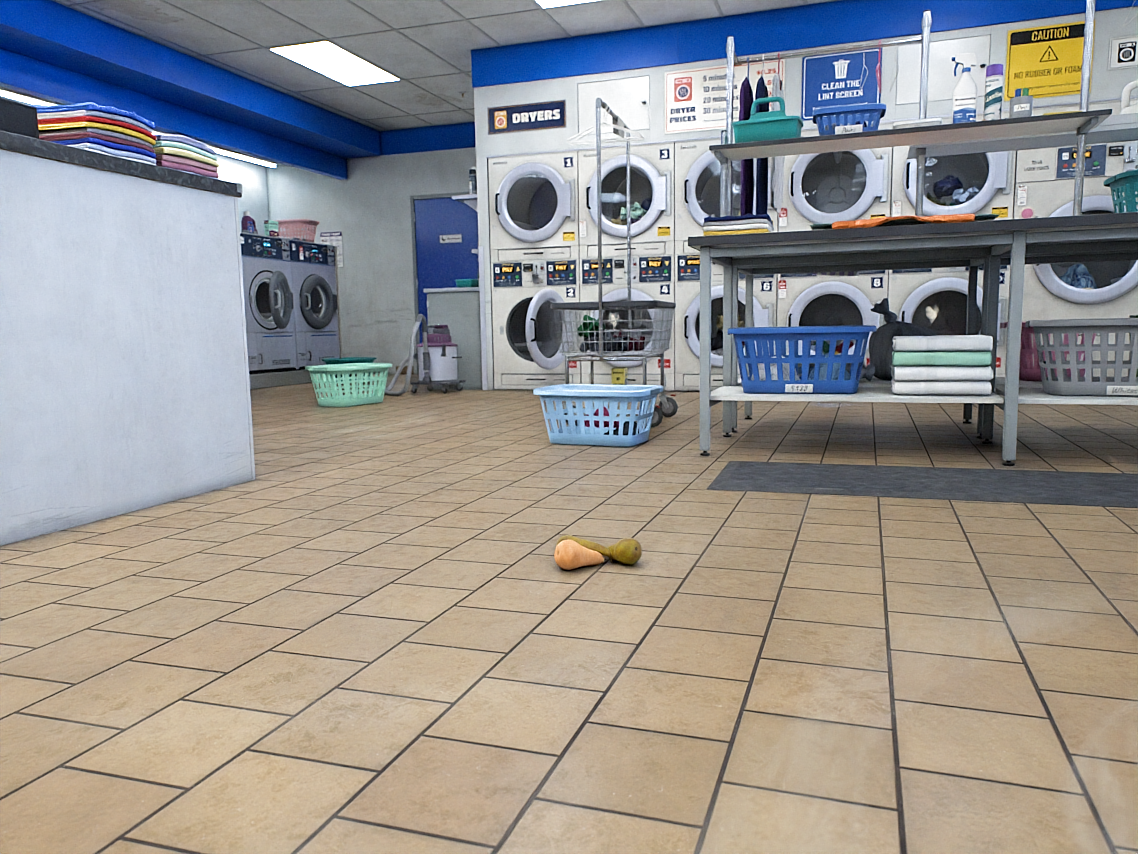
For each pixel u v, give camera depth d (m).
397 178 10.172
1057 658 1.413
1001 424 4.515
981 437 3.993
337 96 8.659
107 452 2.591
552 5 6.284
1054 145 3.949
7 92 7.311
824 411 5.314
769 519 2.427
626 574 1.914
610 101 6.952
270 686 1.349
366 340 10.563
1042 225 3.072
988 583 1.813
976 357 3.348
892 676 1.348
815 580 1.849
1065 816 0.969
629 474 3.193
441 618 1.646
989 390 3.349
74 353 2.478
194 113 8.035
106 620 1.676
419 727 1.200
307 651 1.491
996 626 1.561
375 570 1.981
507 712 1.241
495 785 1.046
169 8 6.286
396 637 1.550
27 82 6.473
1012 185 6.106
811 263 4.003
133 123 2.707
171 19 6.504
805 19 6.403
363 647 1.505
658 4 6.319
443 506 2.677
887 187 6.365
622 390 4.207
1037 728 1.174
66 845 0.947
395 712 1.249
